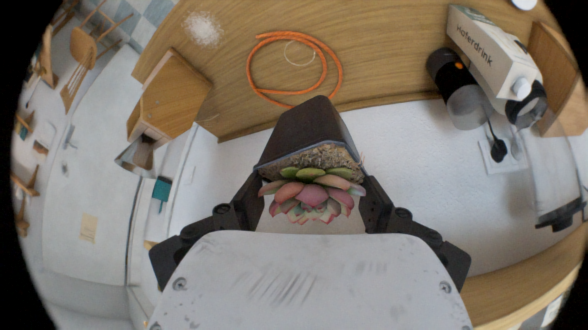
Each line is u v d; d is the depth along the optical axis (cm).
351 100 43.9
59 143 34.9
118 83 80.2
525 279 6.4
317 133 10.3
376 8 20.5
